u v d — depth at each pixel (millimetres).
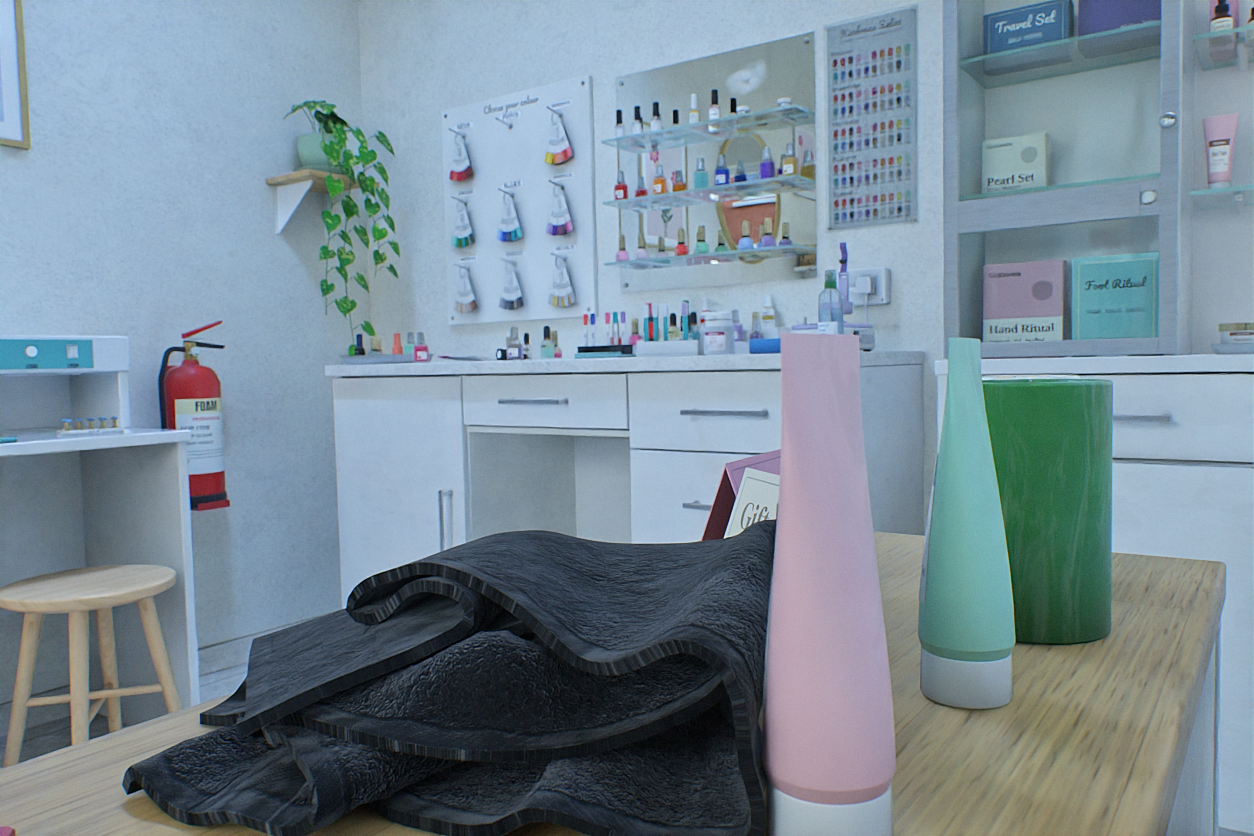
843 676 231
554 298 2670
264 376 2854
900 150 2118
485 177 2818
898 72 2110
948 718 334
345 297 2761
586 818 246
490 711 274
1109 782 281
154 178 2569
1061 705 344
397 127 3048
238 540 2792
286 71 2901
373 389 2504
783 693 236
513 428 2254
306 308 2973
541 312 2726
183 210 2638
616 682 295
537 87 2683
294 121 2927
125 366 2247
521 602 294
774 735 240
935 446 2119
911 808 268
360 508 2565
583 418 2106
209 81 2695
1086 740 312
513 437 2476
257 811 256
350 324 3113
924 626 352
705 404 1923
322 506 3033
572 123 2620
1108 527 422
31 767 310
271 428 2877
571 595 319
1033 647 412
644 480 2022
